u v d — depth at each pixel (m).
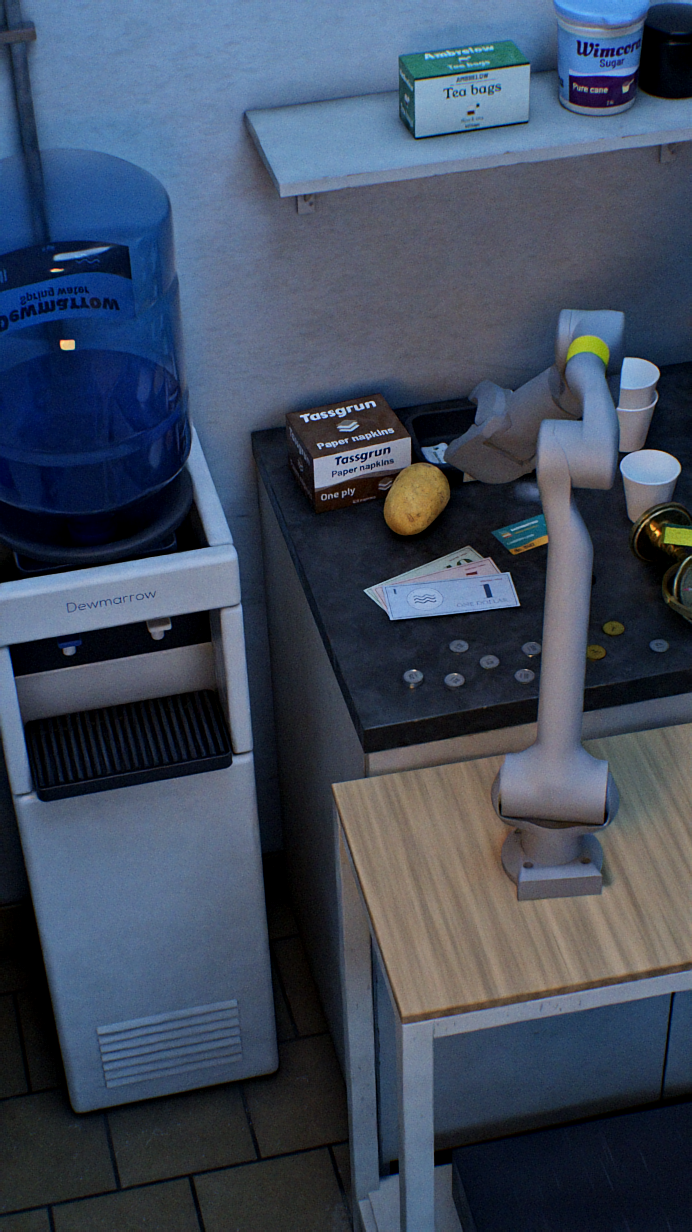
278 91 2.479
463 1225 2.645
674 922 2.103
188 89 2.449
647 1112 2.676
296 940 3.261
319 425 2.622
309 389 2.754
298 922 3.250
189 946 2.820
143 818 2.652
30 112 2.397
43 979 3.213
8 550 2.699
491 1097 2.783
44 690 2.632
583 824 2.125
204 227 2.568
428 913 2.123
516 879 2.144
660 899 2.128
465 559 2.535
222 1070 3.000
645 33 2.442
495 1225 2.550
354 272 2.660
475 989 2.043
